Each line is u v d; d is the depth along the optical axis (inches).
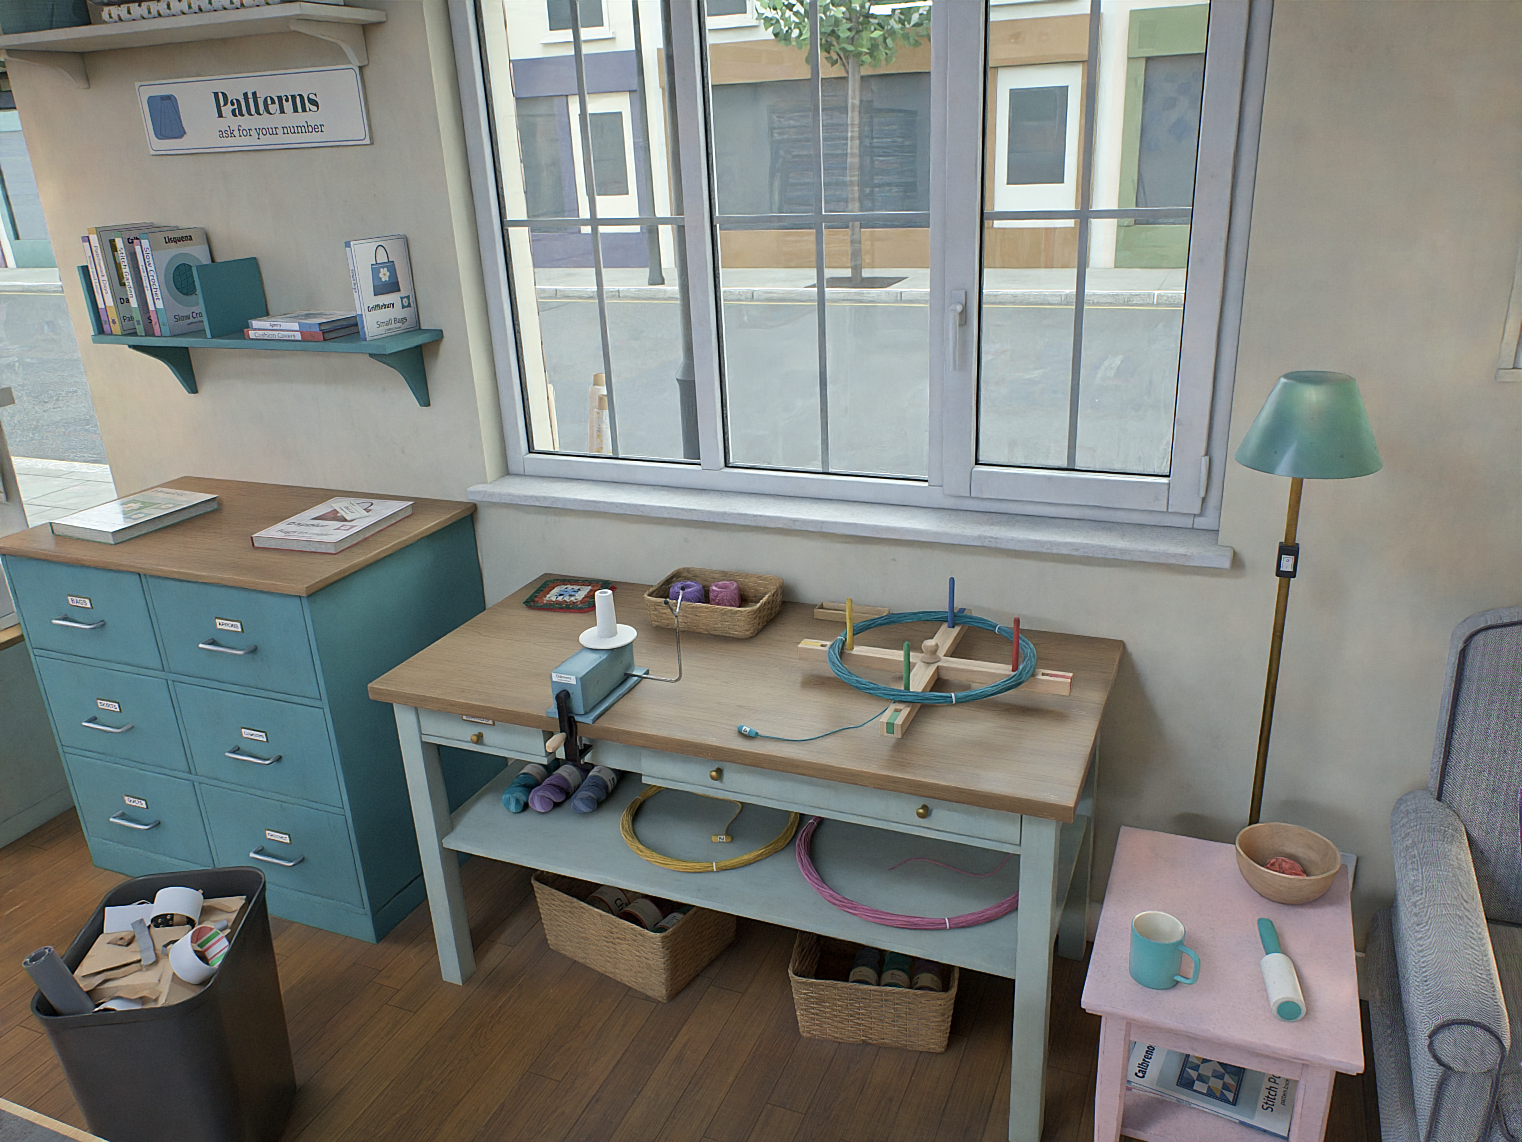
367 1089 91.67
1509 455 78.34
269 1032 85.46
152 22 96.80
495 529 114.80
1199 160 81.55
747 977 101.80
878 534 96.32
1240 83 78.96
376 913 107.80
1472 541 81.07
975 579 96.70
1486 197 73.77
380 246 103.88
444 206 103.98
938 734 80.22
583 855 94.43
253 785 107.06
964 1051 92.56
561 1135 86.57
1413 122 73.87
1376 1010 81.58
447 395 111.28
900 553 98.54
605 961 101.90
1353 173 76.11
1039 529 93.14
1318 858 80.74
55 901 116.94
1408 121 73.96
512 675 92.21
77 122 117.28
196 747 108.39
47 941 110.98
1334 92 74.95
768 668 91.28
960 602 97.97
